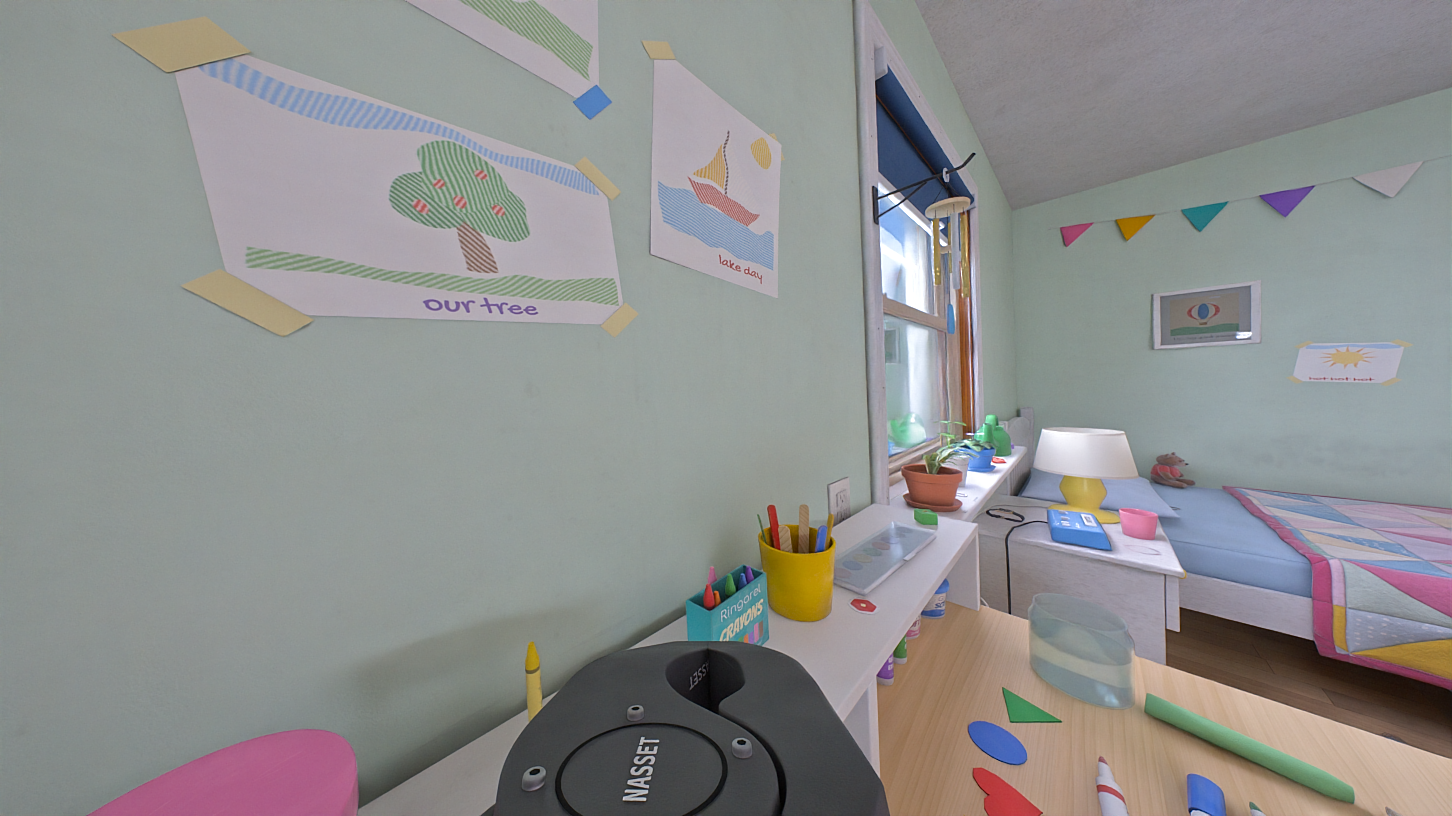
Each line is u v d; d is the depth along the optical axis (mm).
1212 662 1118
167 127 168
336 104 206
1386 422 1378
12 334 143
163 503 166
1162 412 1757
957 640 478
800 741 65
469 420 248
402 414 224
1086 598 913
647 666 99
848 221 650
